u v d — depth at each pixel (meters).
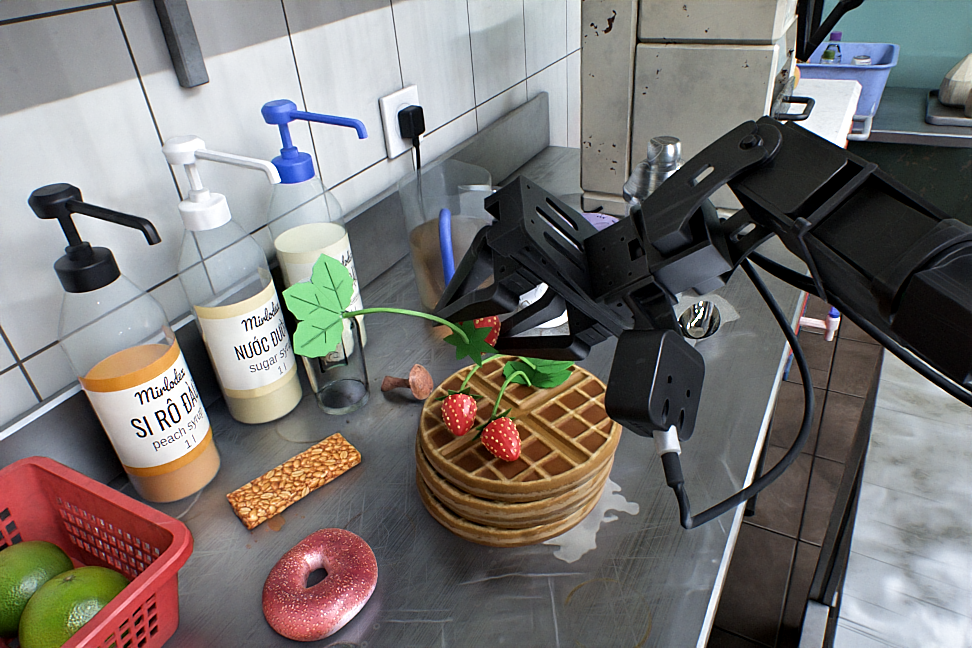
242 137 0.731
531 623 0.499
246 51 0.713
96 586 0.473
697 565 0.529
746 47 0.843
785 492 1.671
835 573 1.212
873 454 0.747
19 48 0.527
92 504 0.528
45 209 0.490
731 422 0.663
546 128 1.380
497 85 1.198
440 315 0.424
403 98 0.950
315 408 0.732
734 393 0.699
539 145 1.367
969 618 0.581
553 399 0.597
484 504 0.528
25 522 0.560
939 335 0.242
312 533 0.563
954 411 0.794
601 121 0.980
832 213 0.305
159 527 0.489
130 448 0.586
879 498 0.695
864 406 1.022
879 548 0.645
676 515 0.572
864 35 2.287
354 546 0.541
